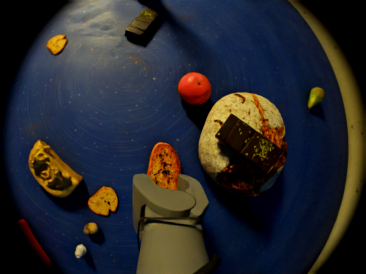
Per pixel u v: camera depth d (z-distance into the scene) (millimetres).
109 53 311
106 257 272
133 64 324
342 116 550
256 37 429
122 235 288
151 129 323
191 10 377
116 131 305
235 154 264
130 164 306
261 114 270
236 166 264
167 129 331
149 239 126
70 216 263
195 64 361
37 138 257
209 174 303
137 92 321
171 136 332
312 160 445
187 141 339
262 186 273
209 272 84
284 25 492
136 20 310
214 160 276
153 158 302
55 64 276
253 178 265
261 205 375
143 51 332
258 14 454
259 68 414
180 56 353
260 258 365
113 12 319
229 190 306
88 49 299
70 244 254
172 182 310
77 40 292
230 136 240
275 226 384
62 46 277
